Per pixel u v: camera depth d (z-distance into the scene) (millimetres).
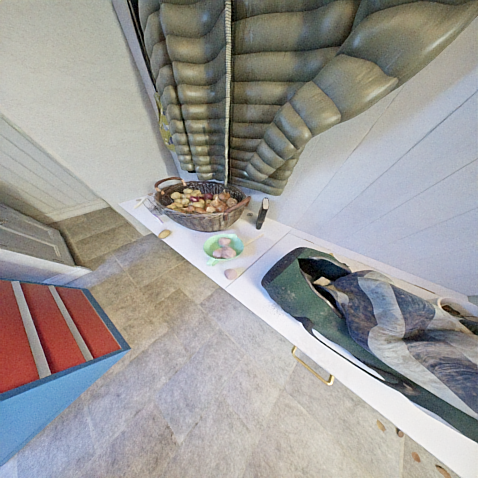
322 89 286
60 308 639
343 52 251
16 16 433
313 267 530
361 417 539
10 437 403
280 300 357
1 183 1141
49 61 512
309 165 502
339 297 311
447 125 286
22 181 1206
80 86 589
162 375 625
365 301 300
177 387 597
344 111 286
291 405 561
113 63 606
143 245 1256
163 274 1026
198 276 1014
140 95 725
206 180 747
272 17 280
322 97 291
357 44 234
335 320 294
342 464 466
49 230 1161
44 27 469
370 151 382
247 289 506
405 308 247
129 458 473
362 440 501
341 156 428
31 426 450
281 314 442
